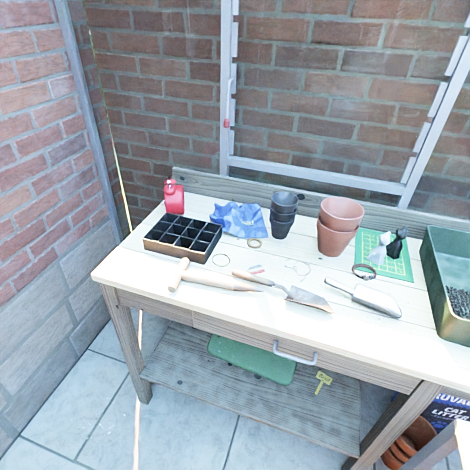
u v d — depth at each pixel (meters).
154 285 0.908
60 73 1.170
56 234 1.325
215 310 0.844
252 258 1.013
